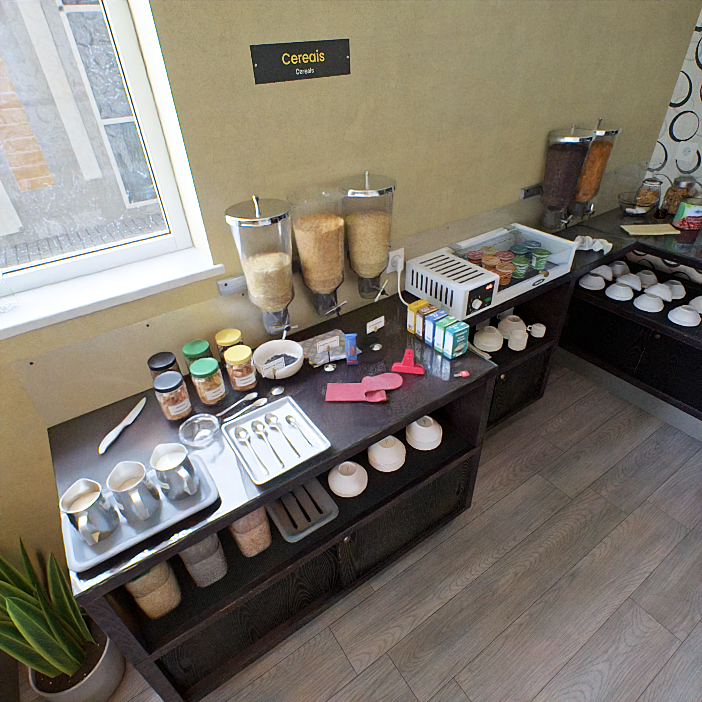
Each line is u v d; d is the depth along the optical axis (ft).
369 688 4.873
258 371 4.555
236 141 3.933
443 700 4.757
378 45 4.244
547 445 7.528
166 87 3.529
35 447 4.223
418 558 6.035
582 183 6.503
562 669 4.935
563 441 7.583
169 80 3.444
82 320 3.919
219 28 3.467
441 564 5.954
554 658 5.023
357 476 4.788
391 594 5.669
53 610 4.333
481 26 4.782
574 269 6.347
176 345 4.544
